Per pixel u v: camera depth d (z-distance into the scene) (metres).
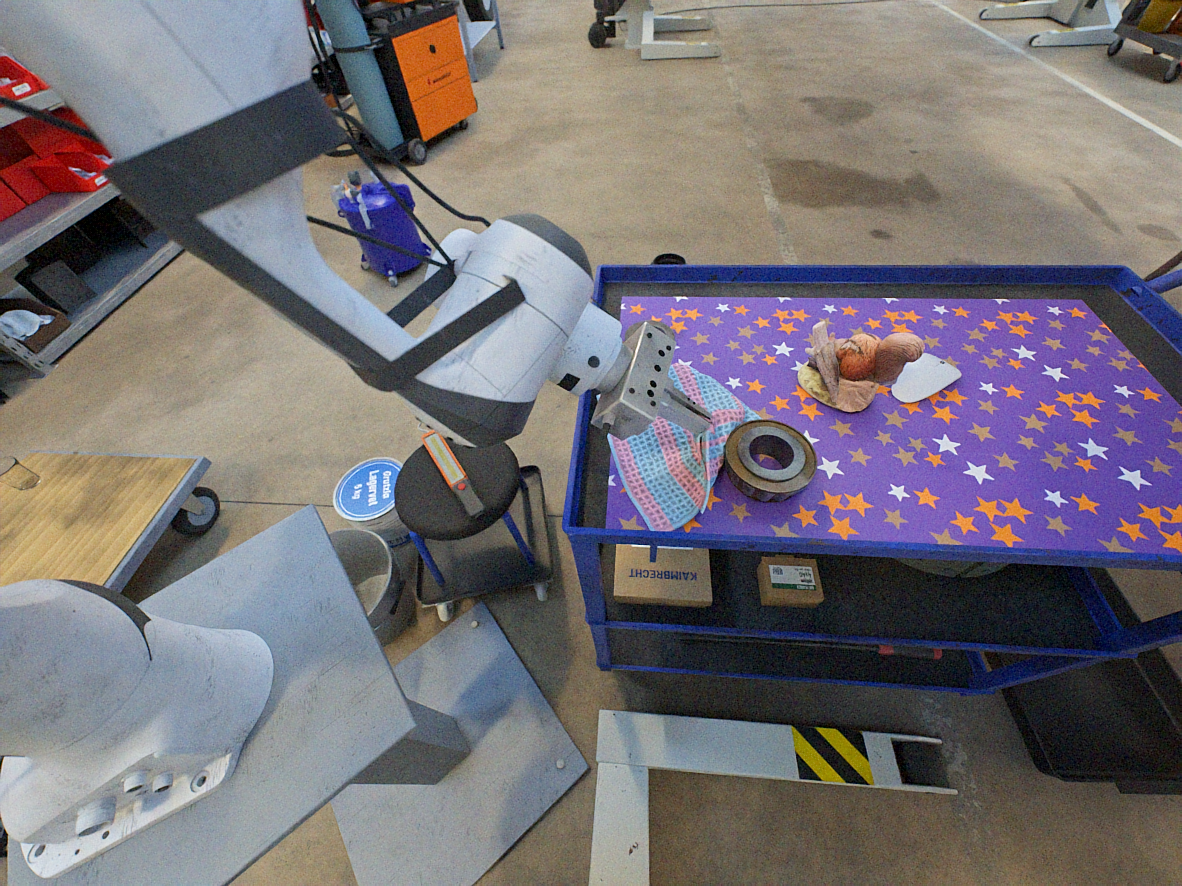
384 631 1.230
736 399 0.597
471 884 0.986
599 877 0.842
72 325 2.197
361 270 2.509
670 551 0.814
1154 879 0.955
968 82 3.900
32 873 0.412
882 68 4.221
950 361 0.662
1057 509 0.514
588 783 1.094
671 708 1.181
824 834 1.020
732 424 0.552
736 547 0.499
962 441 0.576
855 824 1.028
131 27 0.159
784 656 1.064
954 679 1.020
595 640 0.872
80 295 2.289
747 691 1.197
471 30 4.833
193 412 1.903
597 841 0.888
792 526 0.515
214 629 0.498
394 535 1.435
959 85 3.865
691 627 0.756
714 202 2.807
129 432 1.850
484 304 0.299
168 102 0.174
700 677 1.222
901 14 5.391
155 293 2.458
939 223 2.551
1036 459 0.555
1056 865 0.974
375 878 0.999
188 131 0.181
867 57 4.441
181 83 0.172
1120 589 1.247
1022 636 0.752
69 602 0.340
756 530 0.514
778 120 3.563
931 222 2.561
